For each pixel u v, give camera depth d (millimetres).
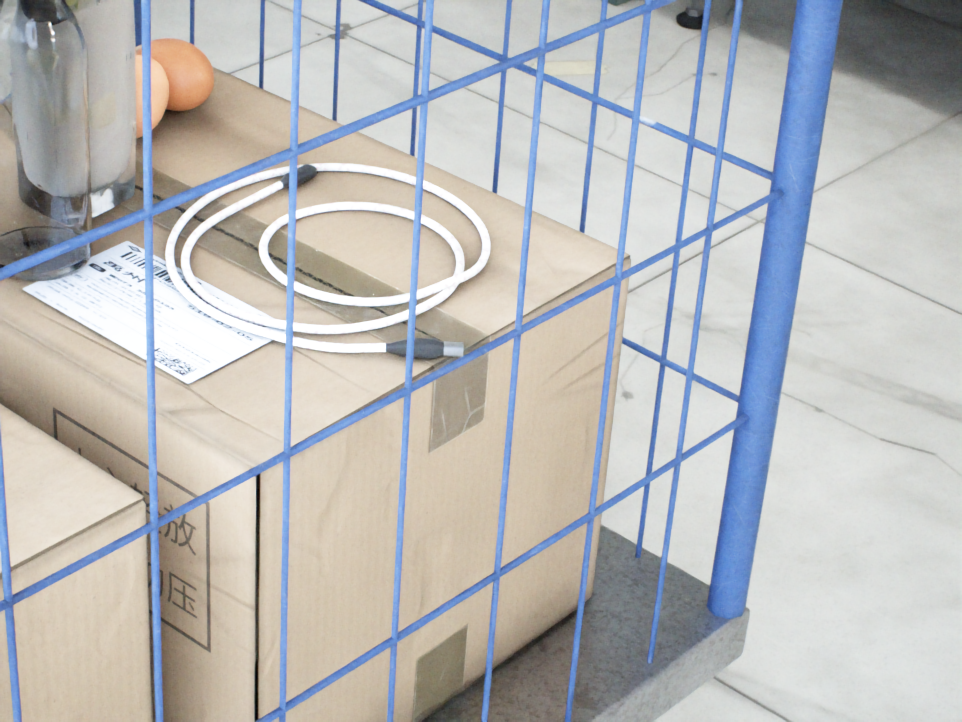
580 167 2297
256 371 1127
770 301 1258
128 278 1194
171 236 1227
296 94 883
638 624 1371
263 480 1063
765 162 2336
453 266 1230
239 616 1115
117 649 1059
